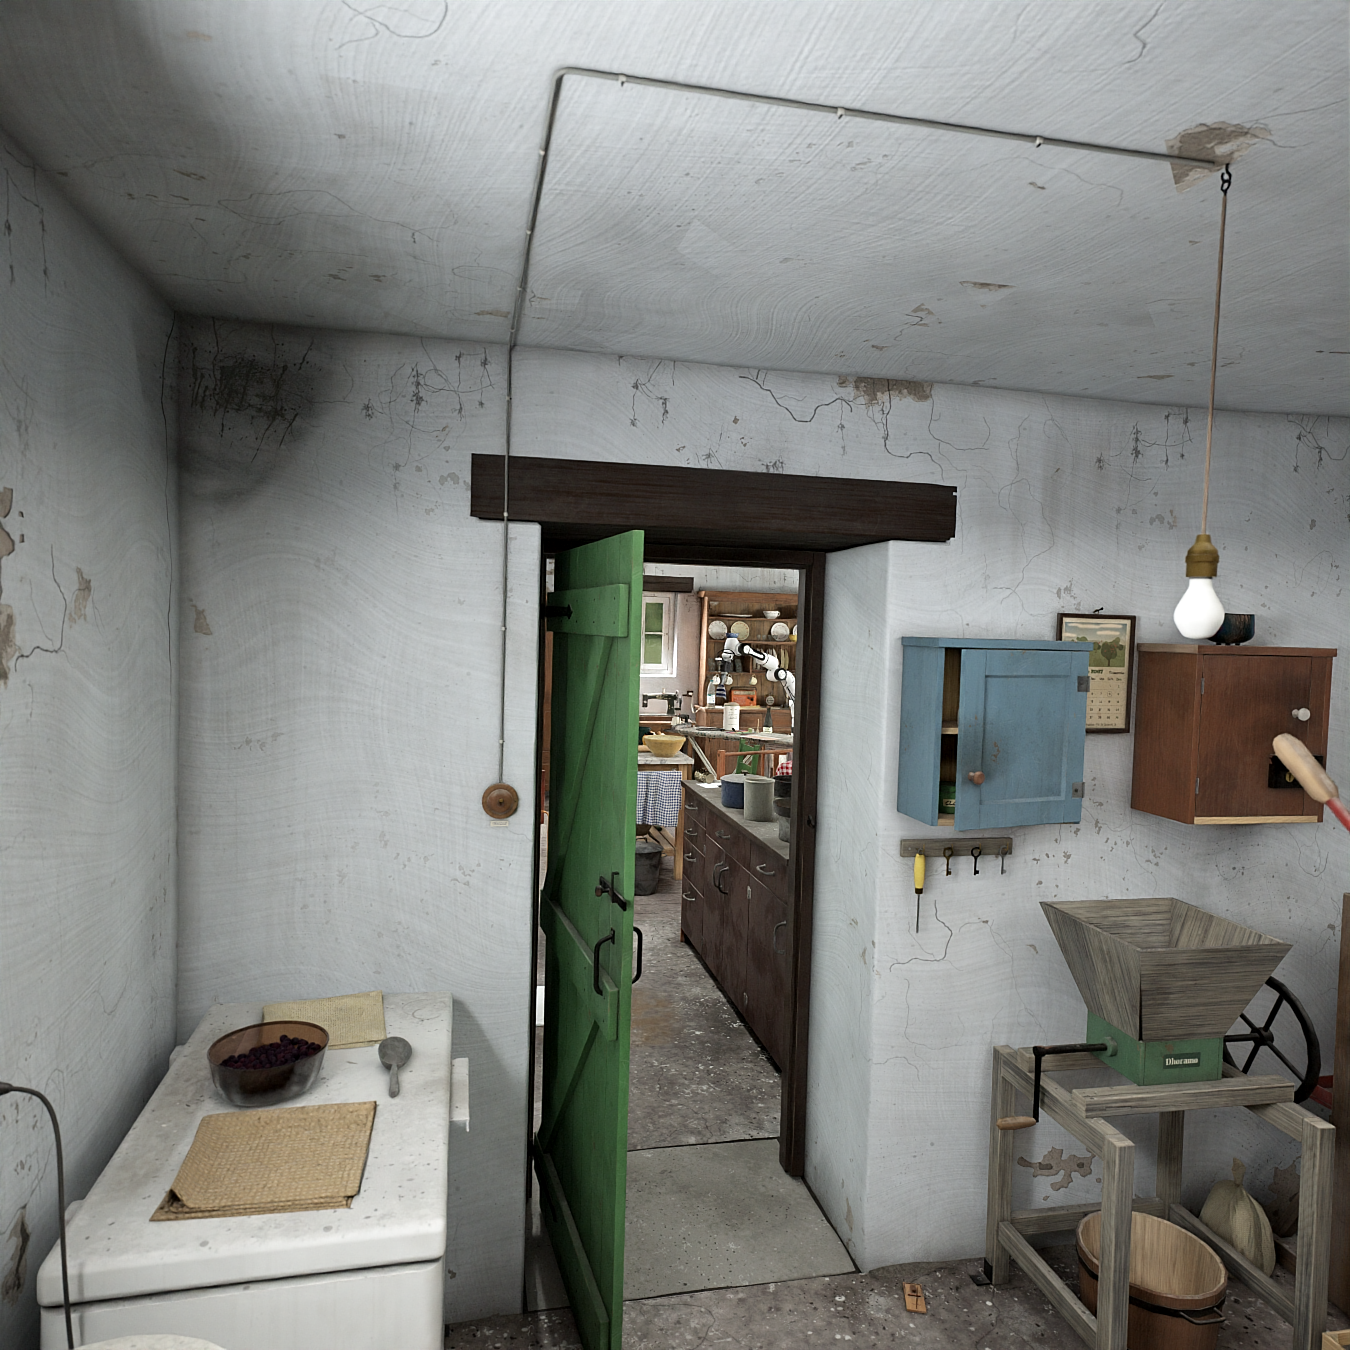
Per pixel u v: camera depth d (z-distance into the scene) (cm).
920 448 247.6
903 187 137.7
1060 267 166.5
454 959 229.0
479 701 227.2
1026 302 184.5
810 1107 296.2
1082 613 260.1
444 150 130.7
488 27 103.6
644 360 231.9
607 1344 203.6
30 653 140.0
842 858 274.5
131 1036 186.9
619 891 200.8
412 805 225.3
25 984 140.9
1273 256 159.7
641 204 145.4
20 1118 140.7
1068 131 121.5
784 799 385.9
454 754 226.7
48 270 144.5
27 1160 143.4
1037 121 119.3
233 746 216.2
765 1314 240.1
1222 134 121.6
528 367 225.9
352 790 222.2
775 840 373.5
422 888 226.6
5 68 115.5
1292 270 165.4
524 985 233.1
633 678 196.0
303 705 218.8
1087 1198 270.0
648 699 951.7
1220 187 135.7
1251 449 268.7
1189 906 249.8
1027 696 230.2
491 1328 233.1
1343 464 275.0
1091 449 258.4
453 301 194.8
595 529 246.0
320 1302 134.2
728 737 745.6
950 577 251.5
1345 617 277.9
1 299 130.2
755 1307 242.4
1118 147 125.2
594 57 108.4
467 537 224.7
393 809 224.4
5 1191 136.6
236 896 218.0
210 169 139.1
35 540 141.0
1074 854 263.5
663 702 985.2
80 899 159.9
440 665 224.8
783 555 288.1
